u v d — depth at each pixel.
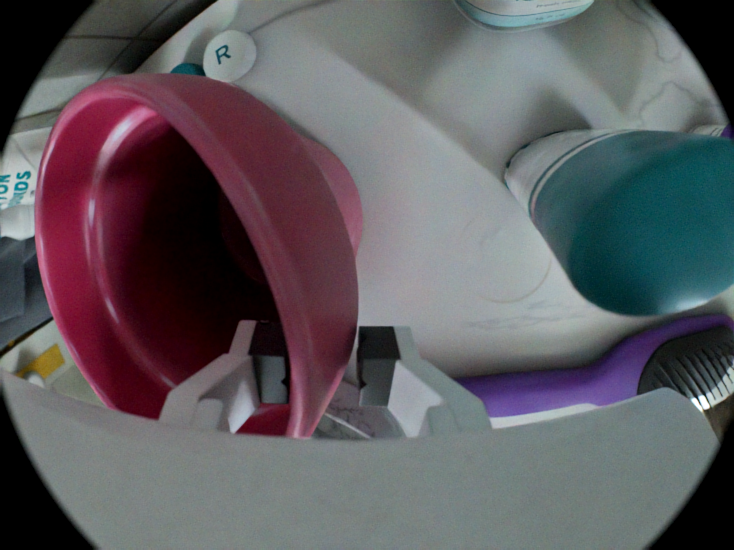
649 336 0.154
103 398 0.115
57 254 0.108
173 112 0.057
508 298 0.183
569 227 0.052
